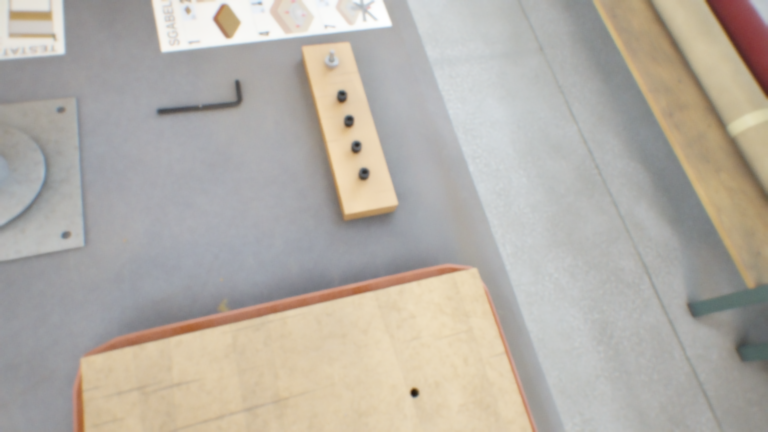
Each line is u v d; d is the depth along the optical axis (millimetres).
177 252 456
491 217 1506
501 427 370
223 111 524
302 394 350
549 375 1342
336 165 500
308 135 531
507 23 1853
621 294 1481
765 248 1333
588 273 1489
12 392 390
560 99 1748
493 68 1750
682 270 1553
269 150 515
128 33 541
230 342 353
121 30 541
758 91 1390
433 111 573
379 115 558
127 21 547
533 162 1617
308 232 487
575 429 1296
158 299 437
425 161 544
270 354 356
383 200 493
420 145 551
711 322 1498
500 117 1668
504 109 1684
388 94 572
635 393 1365
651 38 1590
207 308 441
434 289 402
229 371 346
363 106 535
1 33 513
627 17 1610
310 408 347
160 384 334
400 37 610
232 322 374
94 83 510
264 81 548
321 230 490
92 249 444
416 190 528
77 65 515
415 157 544
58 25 529
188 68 537
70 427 387
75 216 450
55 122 482
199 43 552
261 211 487
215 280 452
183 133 505
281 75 556
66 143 476
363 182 498
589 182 1626
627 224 1586
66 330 414
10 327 407
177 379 337
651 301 1489
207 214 476
